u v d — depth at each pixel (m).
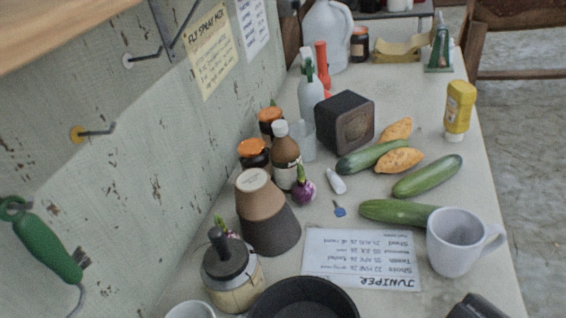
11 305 0.394
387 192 0.764
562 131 2.142
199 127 0.746
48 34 0.198
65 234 0.452
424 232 0.668
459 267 0.547
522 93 2.529
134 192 0.570
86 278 0.486
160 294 0.647
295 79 1.280
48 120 0.422
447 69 1.142
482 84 2.712
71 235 0.460
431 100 1.022
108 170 0.516
